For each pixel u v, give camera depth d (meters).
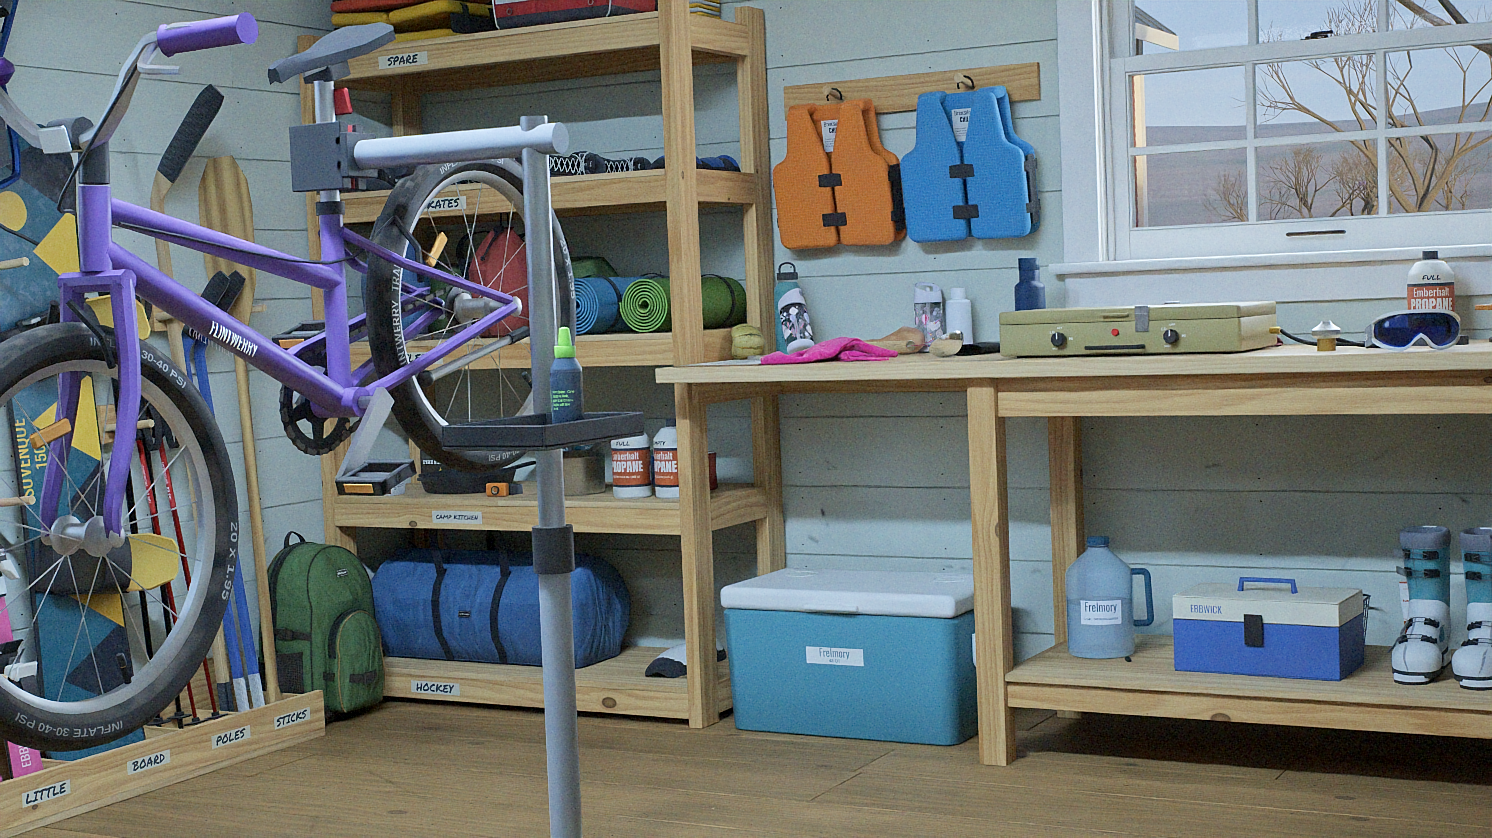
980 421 4.366
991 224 4.878
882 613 4.654
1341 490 4.613
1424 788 4.070
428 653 5.449
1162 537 4.826
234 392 5.163
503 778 4.482
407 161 2.642
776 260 5.270
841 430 5.217
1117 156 4.853
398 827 4.096
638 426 2.476
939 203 4.927
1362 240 4.592
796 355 4.754
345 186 2.675
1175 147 4.785
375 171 2.715
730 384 4.996
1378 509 4.577
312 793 4.415
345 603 5.164
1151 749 4.504
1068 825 3.903
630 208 5.406
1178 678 4.269
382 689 5.246
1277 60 4.655
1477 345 4.085
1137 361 4.145
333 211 2.710
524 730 4.975
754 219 5.169
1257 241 4.707
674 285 4.849
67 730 2.286
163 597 4.815
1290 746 4.478
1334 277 4.568
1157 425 4.810
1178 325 4.210
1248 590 4.366
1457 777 4.146
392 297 2.808
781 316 5.023
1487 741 4.449
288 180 5.349
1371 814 3.892
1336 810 3.931
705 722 4.923
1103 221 4.837
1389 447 4.554
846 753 4.586
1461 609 4.506
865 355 4.625
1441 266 4.332
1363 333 4.568
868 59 5.107
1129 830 3.850
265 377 5.266
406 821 4.141
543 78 5.508
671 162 4.827
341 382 2.729
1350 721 4.052
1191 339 4.199
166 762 4.534
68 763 4.294
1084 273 4.854
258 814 4.250
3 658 4.325
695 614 4.893
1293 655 4.213
